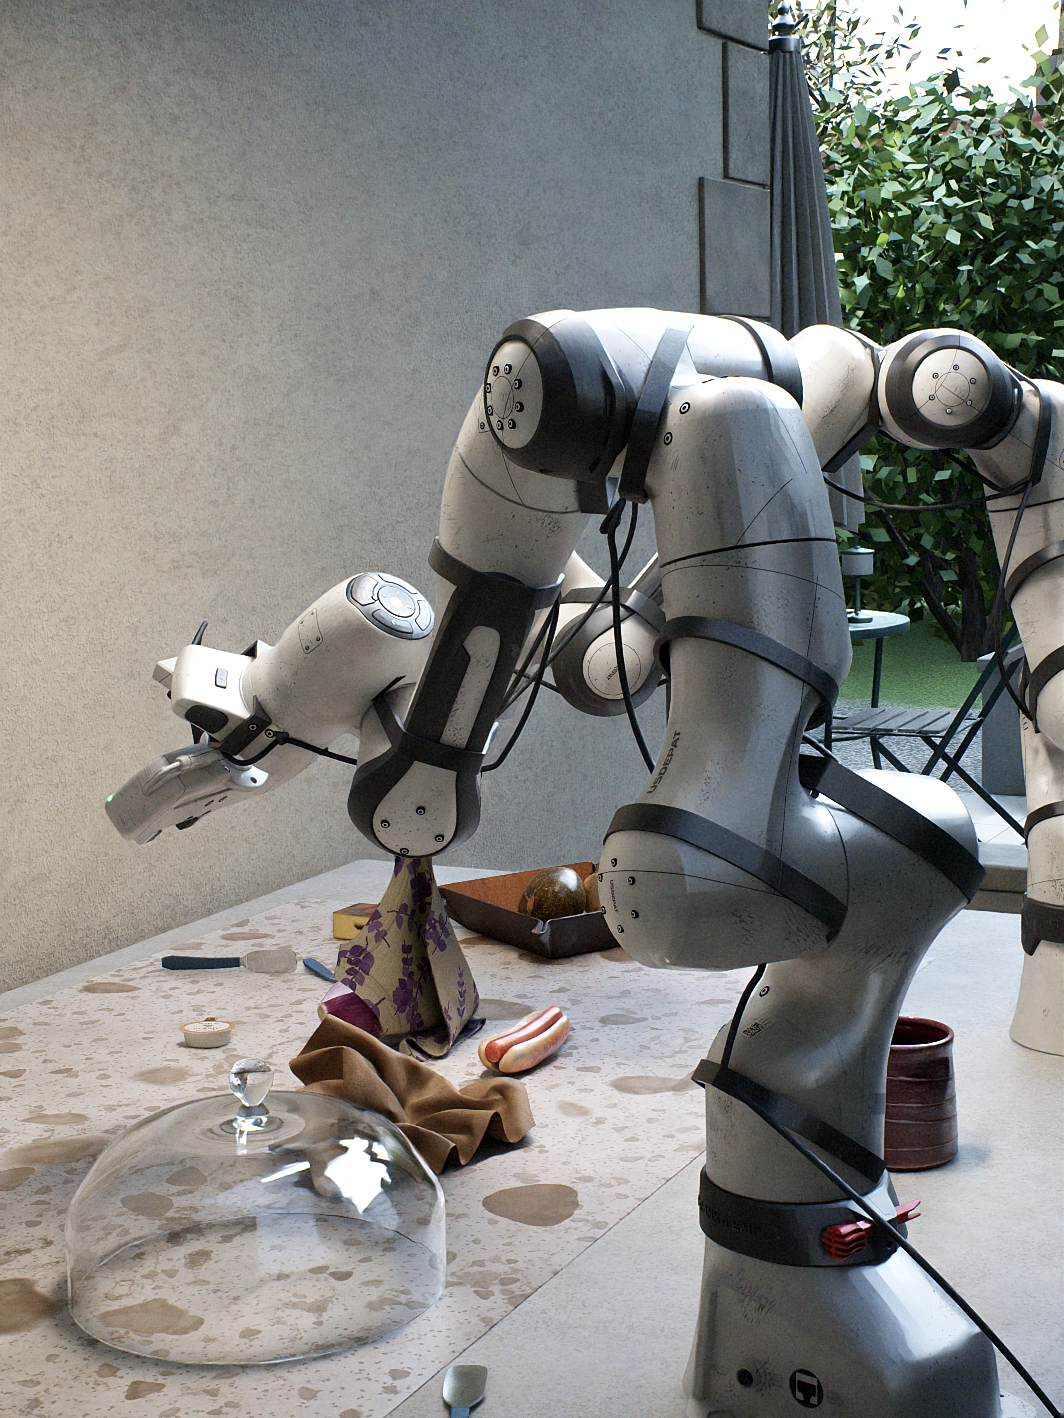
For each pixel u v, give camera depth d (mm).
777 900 1247
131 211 2562
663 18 3853
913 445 2024
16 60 2376
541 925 2389
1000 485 1996
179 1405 1354
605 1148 1807
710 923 1234
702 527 1286
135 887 2625
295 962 2393
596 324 1351
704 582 1286
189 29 2645
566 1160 1780
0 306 2370
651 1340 1435
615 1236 1617
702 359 1369
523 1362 1406
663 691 3981
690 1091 1953
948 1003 2223
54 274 2446
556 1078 2000
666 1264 1562
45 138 2423
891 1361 1247
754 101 4210
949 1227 1620
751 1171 1299
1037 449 1953
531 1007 2240
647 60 3802
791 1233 1287
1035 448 1954
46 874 2479
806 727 1329
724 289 4120
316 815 2972
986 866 4064
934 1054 1734
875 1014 1294
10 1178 1769
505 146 3361
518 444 1355
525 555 1513
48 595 2461
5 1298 1526
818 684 1275
